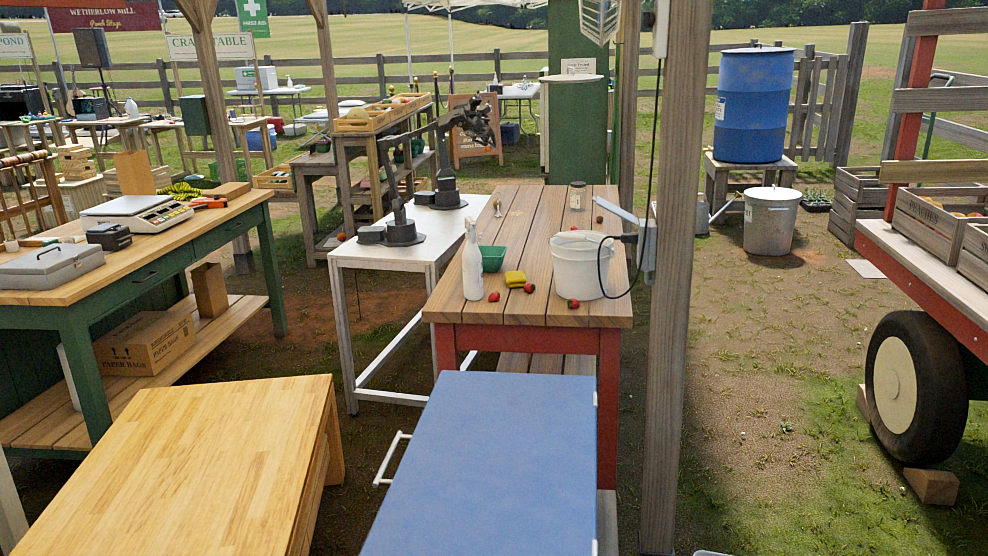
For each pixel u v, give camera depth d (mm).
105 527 1818
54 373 3068
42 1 3187
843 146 7400
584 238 1941
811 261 4792
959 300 2092
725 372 3363
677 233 1685
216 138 4660
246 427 2240
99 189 6459
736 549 2259
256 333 4009
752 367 3400
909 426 2517
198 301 3608
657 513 1991
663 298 1751
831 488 2530
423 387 3334
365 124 4756
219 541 1747
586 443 1453
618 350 1992
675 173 1633
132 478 2010
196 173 8626
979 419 2918
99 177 6455
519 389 1676
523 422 1538
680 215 1667
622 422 2972
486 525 1229
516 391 1668
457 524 1235
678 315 1761
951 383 2357
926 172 2738
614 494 1900
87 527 1821
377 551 1180
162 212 3043
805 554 2231
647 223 1690
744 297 4235
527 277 2240
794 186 6832
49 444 2576
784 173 5488
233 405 2375
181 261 2966
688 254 1700
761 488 2541
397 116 5236
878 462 2665
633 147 4264
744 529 2344
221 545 1733
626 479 2615
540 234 2685
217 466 2046
